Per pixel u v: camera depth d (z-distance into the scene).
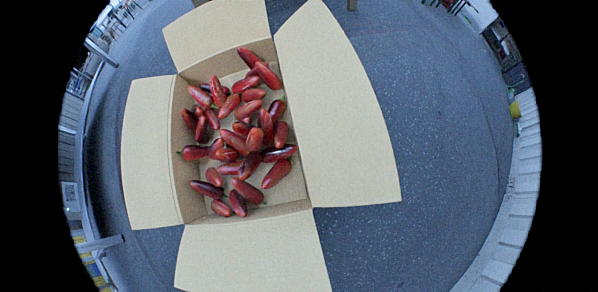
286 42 0.255
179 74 0.293
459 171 0.363
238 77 0.387
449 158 0.369
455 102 0.395
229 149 0.296
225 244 0.209
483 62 0.478
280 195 0.352
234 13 0.225
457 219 0.341
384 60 0.405
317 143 0.227
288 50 0.253
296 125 0.259
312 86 0.222
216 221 0.263
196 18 0.200
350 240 0.346
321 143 0.221
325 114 0.211
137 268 0.300
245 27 0.260
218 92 0.316
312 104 0.226
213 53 0.286
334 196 0.212
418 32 0.439
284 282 0.157
